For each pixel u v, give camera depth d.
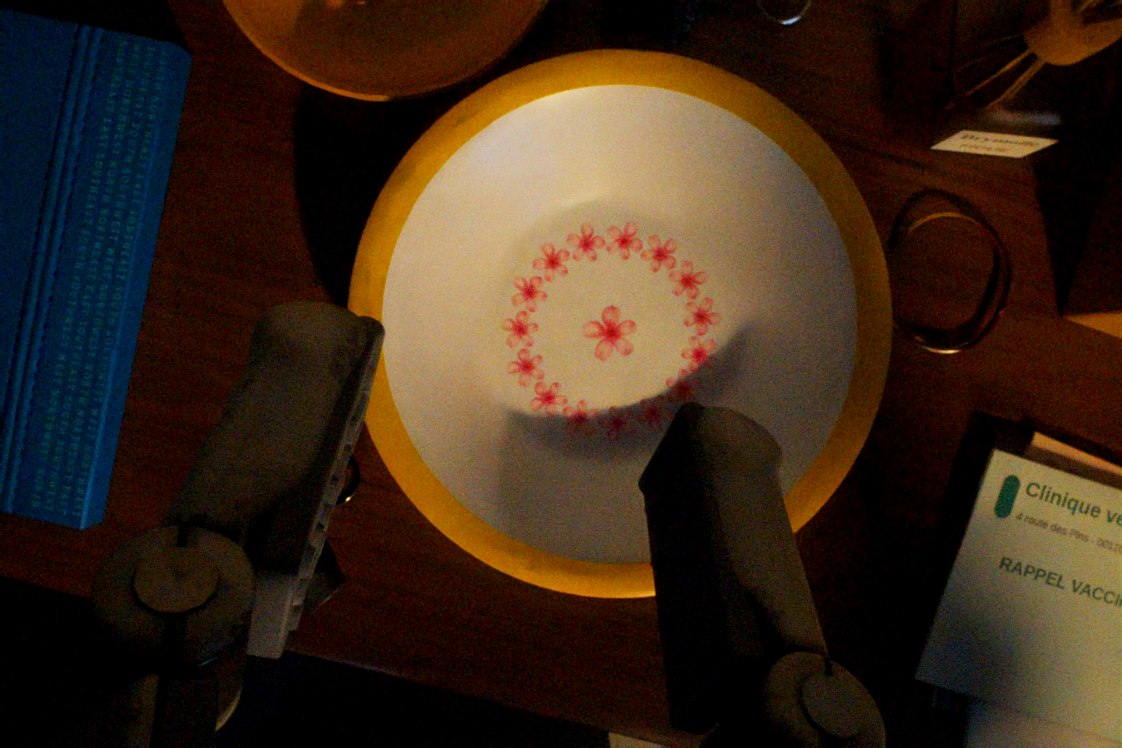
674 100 0.338
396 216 0.334
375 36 0.371
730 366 0.380
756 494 0.095
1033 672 0.384
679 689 0.087
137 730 0.057
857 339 0.341
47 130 0.358
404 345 0.346
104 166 0.359
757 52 0.380
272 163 0.379
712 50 0.379
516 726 1.054
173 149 0.375
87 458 0.365
